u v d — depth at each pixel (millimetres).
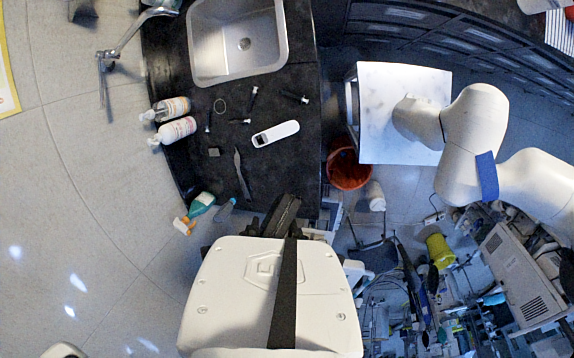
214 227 839
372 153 564
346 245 1796
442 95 354
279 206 188
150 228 459
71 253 178
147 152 446
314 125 423
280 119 443
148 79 373
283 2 264
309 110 407
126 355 205
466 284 1540
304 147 464
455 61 491
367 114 501
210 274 81
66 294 129
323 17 416
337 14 380
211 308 57
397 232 1485
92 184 262
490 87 97
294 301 61
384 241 1017
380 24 394
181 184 591
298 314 58
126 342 232
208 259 95
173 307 492
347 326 51
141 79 362
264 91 413
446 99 353
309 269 93
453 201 199
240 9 378
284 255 103
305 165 491
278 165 519
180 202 610
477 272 1323
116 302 265
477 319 1543
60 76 123
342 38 632
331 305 64
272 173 541
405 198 1274
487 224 684
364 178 968
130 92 338
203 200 640
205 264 90
